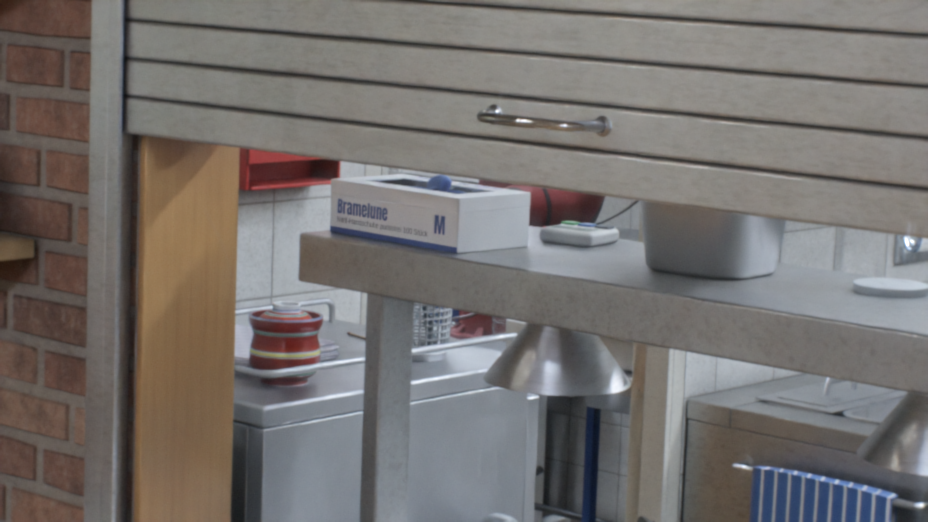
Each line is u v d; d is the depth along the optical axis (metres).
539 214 5.572
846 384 4.683
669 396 4.490
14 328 2.970
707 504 4.515
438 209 2.726
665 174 2.228
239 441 3.031
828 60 2.097
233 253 2.897
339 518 3.122
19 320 2.962
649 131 2.236
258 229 3.633
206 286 2.870
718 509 4.499
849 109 2.086
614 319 2.531
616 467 7.163
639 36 2.235
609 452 7.177
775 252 2.626
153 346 2.817
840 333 2.340
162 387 2.836
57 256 2.900
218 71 2.634
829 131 2.103
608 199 7.102
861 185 2.084
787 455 4.382
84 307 2.879
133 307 2.817
